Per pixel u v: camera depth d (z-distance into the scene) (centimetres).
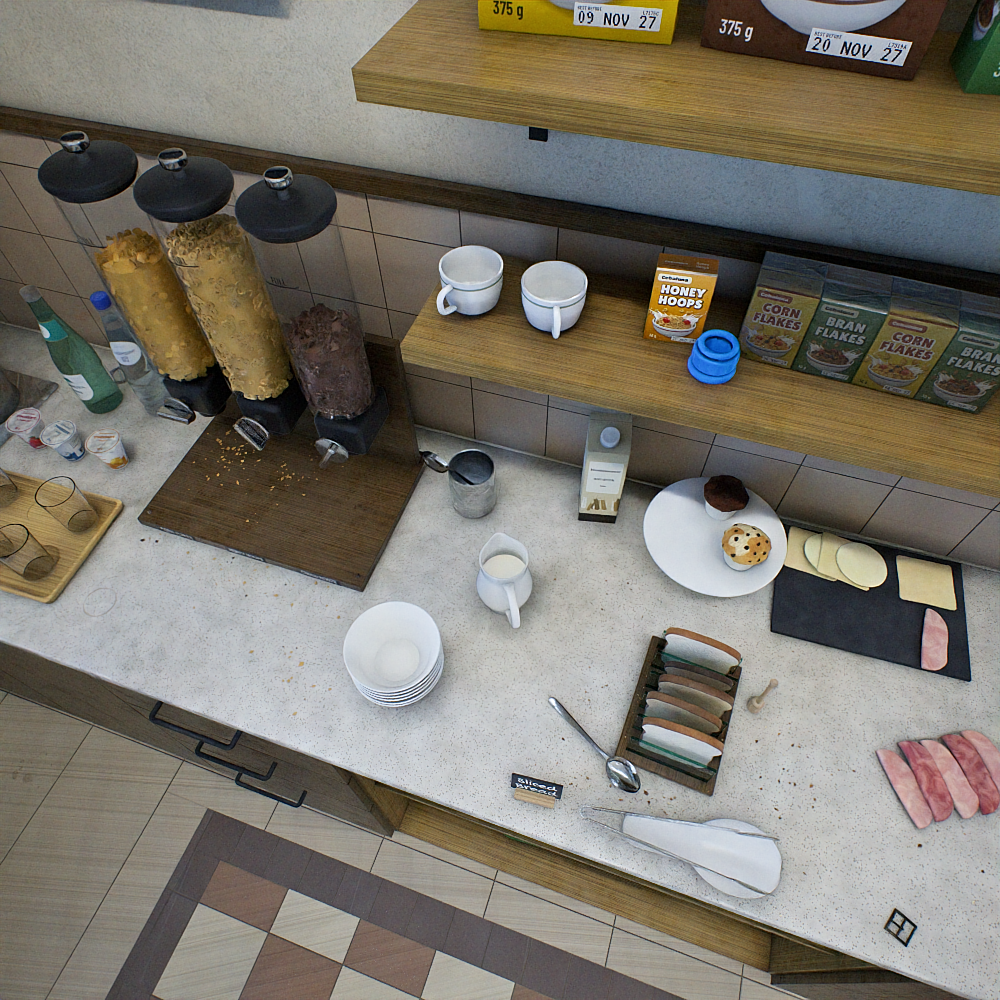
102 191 89.7
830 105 58.3
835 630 115.4
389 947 168.4
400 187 99.8
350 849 181.1
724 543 110.7
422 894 174.7
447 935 169.7
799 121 56.9
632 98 59.8
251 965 167.0
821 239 87.9
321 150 101.9
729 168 84.8
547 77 62.5
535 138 86.8
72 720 202.6
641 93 60.3
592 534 128.8
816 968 129.6
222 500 133.0
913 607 117.4
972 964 89.6
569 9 65.3
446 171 97.8
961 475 78.6
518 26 67.6
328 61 90.8
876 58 60.0
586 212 93.4
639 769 104.6
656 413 86.7
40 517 133.4
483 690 112.2
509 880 176.1
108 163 91.2
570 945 167.7
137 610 122.1
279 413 117.7
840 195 83.0
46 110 113.1
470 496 125.3
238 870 178.9
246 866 179.4
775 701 110.0
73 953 169.3
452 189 97.4
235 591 123.8
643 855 97.9
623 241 95.8
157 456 142.3
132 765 194.8
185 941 170.2
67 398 152.5
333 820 185.2
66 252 138.4
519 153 92.1
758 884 94.7
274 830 184.2
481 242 103.7
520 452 140.3
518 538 128.7
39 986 165.6
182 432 145.9
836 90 59.8
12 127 115.5
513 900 173.5
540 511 132.1
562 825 100.4
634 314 94.8
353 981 164.7
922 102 58.2
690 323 88.2
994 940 91.1
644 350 90.7
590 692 111.6
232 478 136.0
